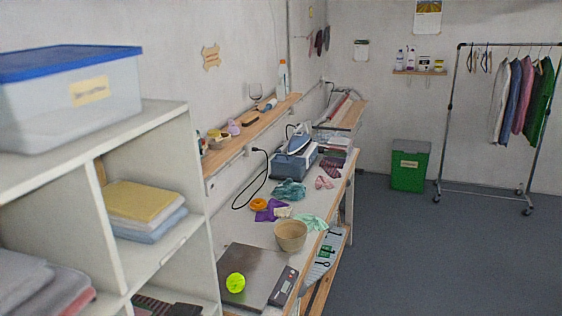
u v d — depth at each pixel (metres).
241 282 1.437
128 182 1.211
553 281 2.680
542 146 3.596
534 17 3.225
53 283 0.769
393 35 3.670
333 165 2.526
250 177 2.450
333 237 2.758
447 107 3.758
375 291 2.649
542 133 3.255
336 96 3.982
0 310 0.679
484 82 3.555
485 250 3.006
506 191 3.821
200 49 1.779
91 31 1.198
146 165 1.206
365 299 2.585
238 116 2.214
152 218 1.052
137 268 0.983
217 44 1.918
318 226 1.889
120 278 0.878
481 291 2.615
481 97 3.615
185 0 1.632
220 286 1.496
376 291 2.648
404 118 3.953
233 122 1.935
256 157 2.532
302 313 2.234
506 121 3.185
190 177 1.159
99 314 0.848
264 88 2.538
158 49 1.500
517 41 3.335
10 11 0.965
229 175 2.186
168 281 1.407
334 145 2.617
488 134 3.437
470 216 3.442
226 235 1.879
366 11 3.672
